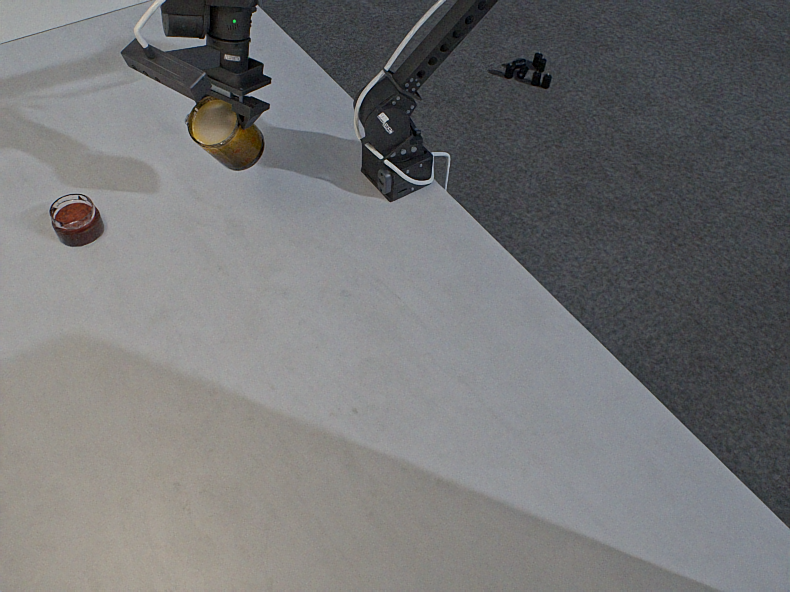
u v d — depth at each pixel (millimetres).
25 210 1214
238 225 1214
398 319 1109
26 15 1484
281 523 909
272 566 876
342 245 1196
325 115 1398
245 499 926
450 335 1095
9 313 1086
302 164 1311
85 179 1265
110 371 1032
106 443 965
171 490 929
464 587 871
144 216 1217
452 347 1082
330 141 1353
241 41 963
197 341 1069
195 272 1148
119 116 1371
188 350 1059
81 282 1127
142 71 921
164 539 891
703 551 910
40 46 1494
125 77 1444
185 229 1203
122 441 967
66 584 854
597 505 941
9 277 1127
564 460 977
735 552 911
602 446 992
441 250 1199
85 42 1509
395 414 1009
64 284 1123
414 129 1223
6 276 1128
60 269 1141
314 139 1354
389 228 1224
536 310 1131
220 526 903
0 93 1397
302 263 1169
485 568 885
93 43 1508
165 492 927
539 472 965
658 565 897
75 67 1456
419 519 919
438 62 1122
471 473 960
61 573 861
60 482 929
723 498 954
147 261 1158
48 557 872
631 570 892
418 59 1115
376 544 898
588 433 1004
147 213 1222
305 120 1387
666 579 887
